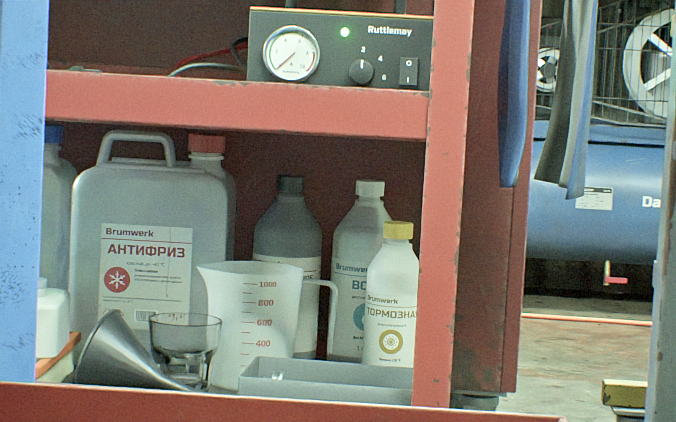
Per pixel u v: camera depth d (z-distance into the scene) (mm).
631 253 3667
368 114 1654
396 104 1651
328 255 2130
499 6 2087
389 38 1735
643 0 3942
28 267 1013
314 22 1737
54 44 2122
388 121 1653
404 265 1907
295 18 1738
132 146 2130
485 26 2090
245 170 2125
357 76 1724
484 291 2123
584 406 2701
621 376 2967
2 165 996
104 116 1669
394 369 1828
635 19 3586
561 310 3686
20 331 1015
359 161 2115
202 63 1760
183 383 1794
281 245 1992
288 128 1659
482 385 2135
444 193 1653
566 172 1835
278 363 1842
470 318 2127
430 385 1673
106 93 1666
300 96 1656
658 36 3682
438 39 1639
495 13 2088
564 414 2631
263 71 1745
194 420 701
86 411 702
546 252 3693
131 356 1782
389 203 2119
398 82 1739
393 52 1736
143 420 702
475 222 2115
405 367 1827
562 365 3040
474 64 2095
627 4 3702
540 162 1996
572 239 3646
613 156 3636
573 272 4014
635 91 3597
